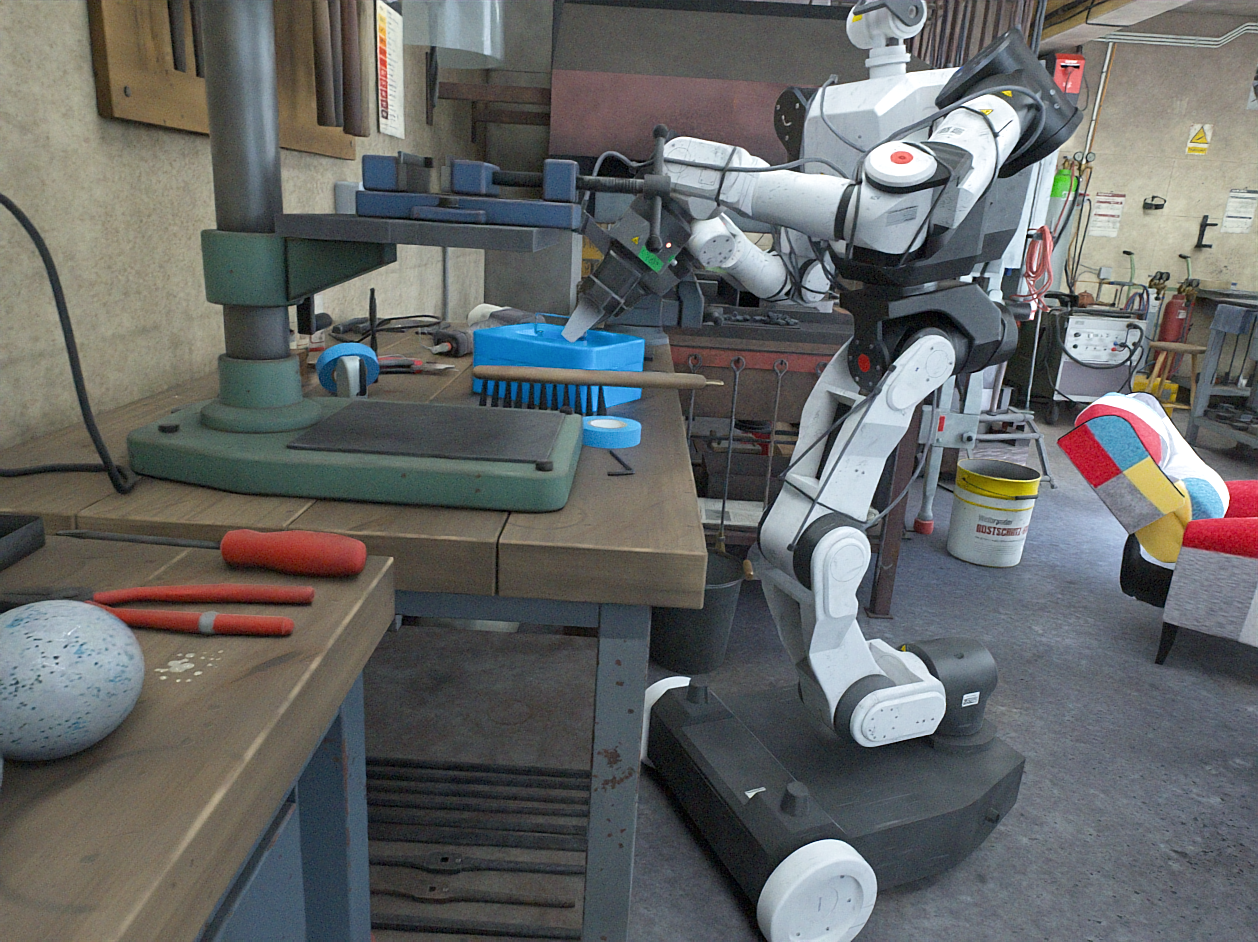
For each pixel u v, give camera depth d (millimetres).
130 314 1057
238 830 402
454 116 2729
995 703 2211
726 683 2227
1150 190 6188
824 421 1505
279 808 507
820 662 1538
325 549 591
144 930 325
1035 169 3774
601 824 812
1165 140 6092
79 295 958
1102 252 6316
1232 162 6124
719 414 2496
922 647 1701
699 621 2194
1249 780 1956
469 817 1441
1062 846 1706
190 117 1132
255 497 750
